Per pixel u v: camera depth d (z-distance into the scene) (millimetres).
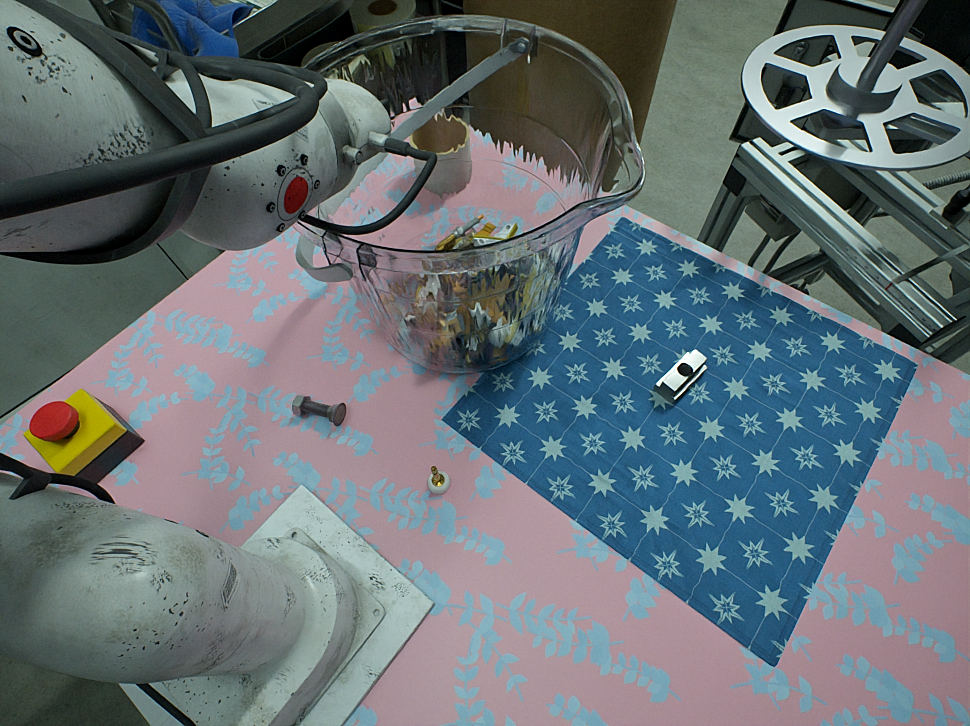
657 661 472
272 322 666
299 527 532
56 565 247
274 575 376
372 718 459
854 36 673
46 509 270
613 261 693
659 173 1813
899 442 562
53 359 1309
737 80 2045
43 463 584
